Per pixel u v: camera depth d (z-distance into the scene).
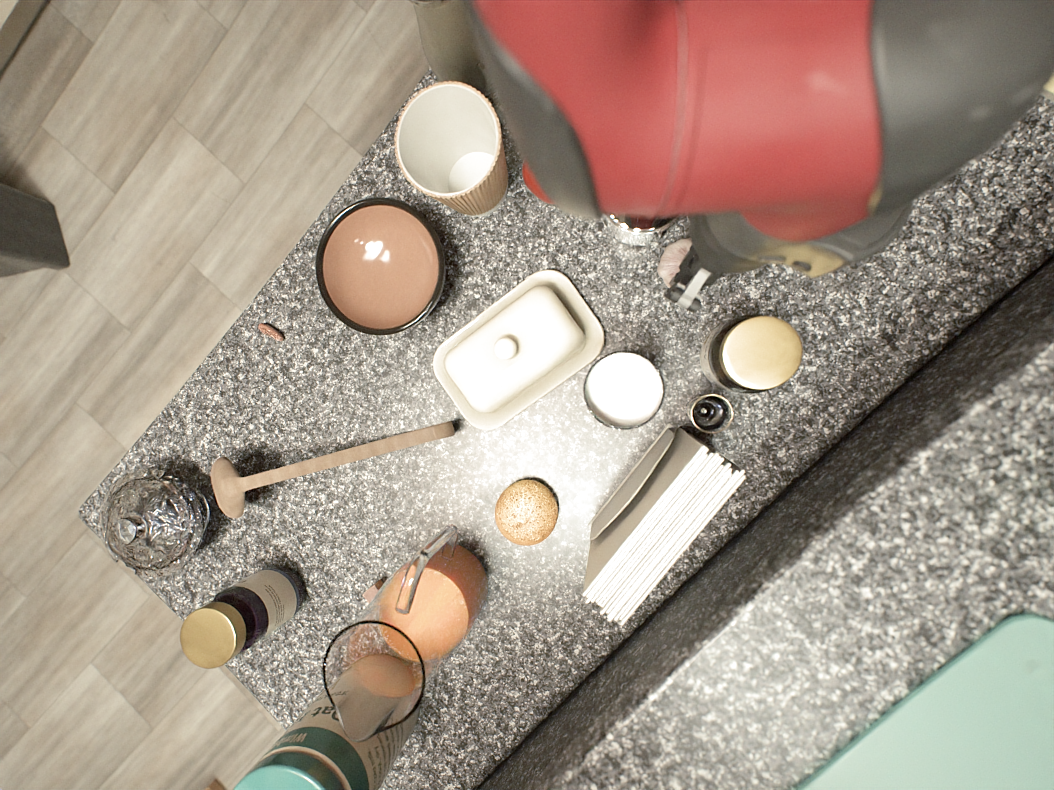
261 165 1.634
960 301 0.531
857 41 0.190
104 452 1.781
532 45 0.169
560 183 0.222
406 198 0.621
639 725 0.407
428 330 0.625
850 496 0.388
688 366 0.577
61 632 1.841
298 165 1.614
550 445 0.608
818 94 0.196
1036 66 0.187
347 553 0.659
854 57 0.191
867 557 0.373
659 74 0.193
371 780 0.525
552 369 0.575
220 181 1.660
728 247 0.356
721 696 0.396
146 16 1.667
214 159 1.659
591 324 0.580
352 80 1.571
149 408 1.746
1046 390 0.351
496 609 0.629
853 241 0.309
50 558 1.834
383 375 0.638
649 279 0.579
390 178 0.623
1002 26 0.181
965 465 0.361
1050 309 0.452
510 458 0.617
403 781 0.661
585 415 0.599
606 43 0.170
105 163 1.720
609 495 0.599
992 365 0.379
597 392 0.469
